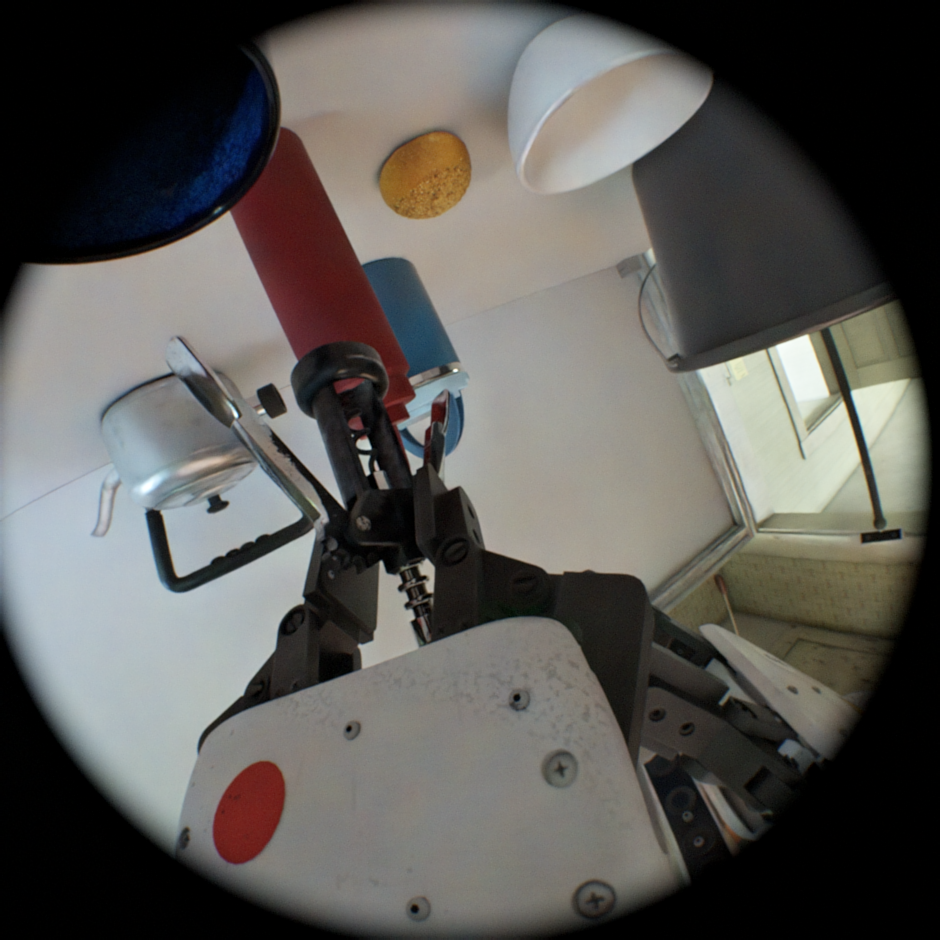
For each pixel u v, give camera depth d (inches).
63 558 22.72
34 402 12.90
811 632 63.79
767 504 70.04
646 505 36.78
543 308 34.70
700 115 11.91
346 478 5.81
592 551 34.64
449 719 2.73
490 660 2.98
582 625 3.47
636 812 2.08
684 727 4.69
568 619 3.60
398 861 2.11
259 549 19.84
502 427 32.74
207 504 25.79
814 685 6.13
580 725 2.40
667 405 38.39
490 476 32.14
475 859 2.00
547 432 34.01
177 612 24.74
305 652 4.31
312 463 28.04
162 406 16.41
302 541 27.51
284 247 7.82
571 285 35.80
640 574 36.10
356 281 8.30
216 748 3.49
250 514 26.59
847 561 55.97
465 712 2.73
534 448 33.53
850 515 57.28
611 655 3.17
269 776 2.94
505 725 2.55
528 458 33.29
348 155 10.00
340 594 5.18
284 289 8.01
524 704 2.59
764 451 88.94
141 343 13.66
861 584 54.82
